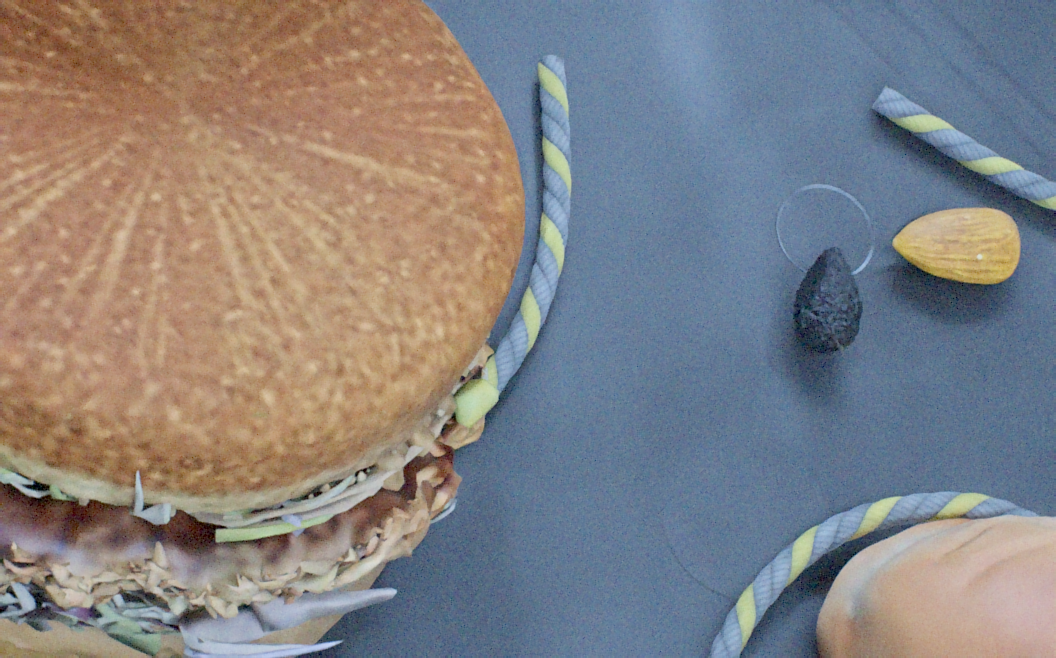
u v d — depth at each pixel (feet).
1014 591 1.273
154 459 0.997
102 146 1.051
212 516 1.044
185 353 0.999
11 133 1.038
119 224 1.028
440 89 1.145
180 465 1.001
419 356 1.057
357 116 1.115
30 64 1.065
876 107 1.500
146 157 1.056
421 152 1.116
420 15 1.172
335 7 1.153
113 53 1.086
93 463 1.000
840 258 1.422
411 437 1.104
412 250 1.081
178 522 1.051
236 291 1.028
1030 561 1.285
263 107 1.098
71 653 1.107
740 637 1.349
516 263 1.121
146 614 1.084
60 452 0.998
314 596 1.094
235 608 1.046
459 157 1.123
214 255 1.036
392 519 1.094
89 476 1.008
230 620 1.086
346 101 1.118
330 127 1.105
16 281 0.993
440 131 1.129
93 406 0.982
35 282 0.995
